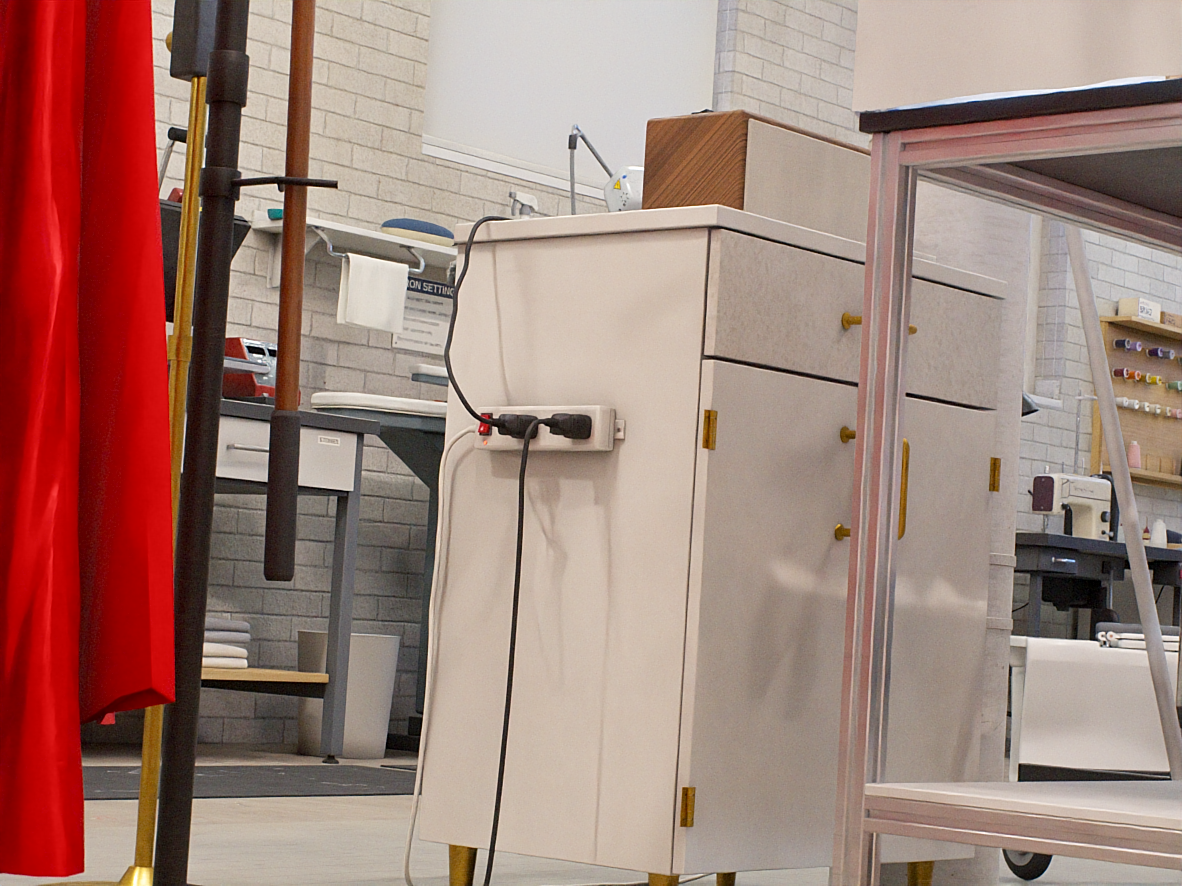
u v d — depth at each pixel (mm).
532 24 7560
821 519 3084
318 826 4296
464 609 3138
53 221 2078
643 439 2977
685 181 3322
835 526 3106
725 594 2940
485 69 7406
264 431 5825
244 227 6125
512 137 7495
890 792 2502
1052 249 9886
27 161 2083
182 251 3068
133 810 4388
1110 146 2410
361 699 6263
